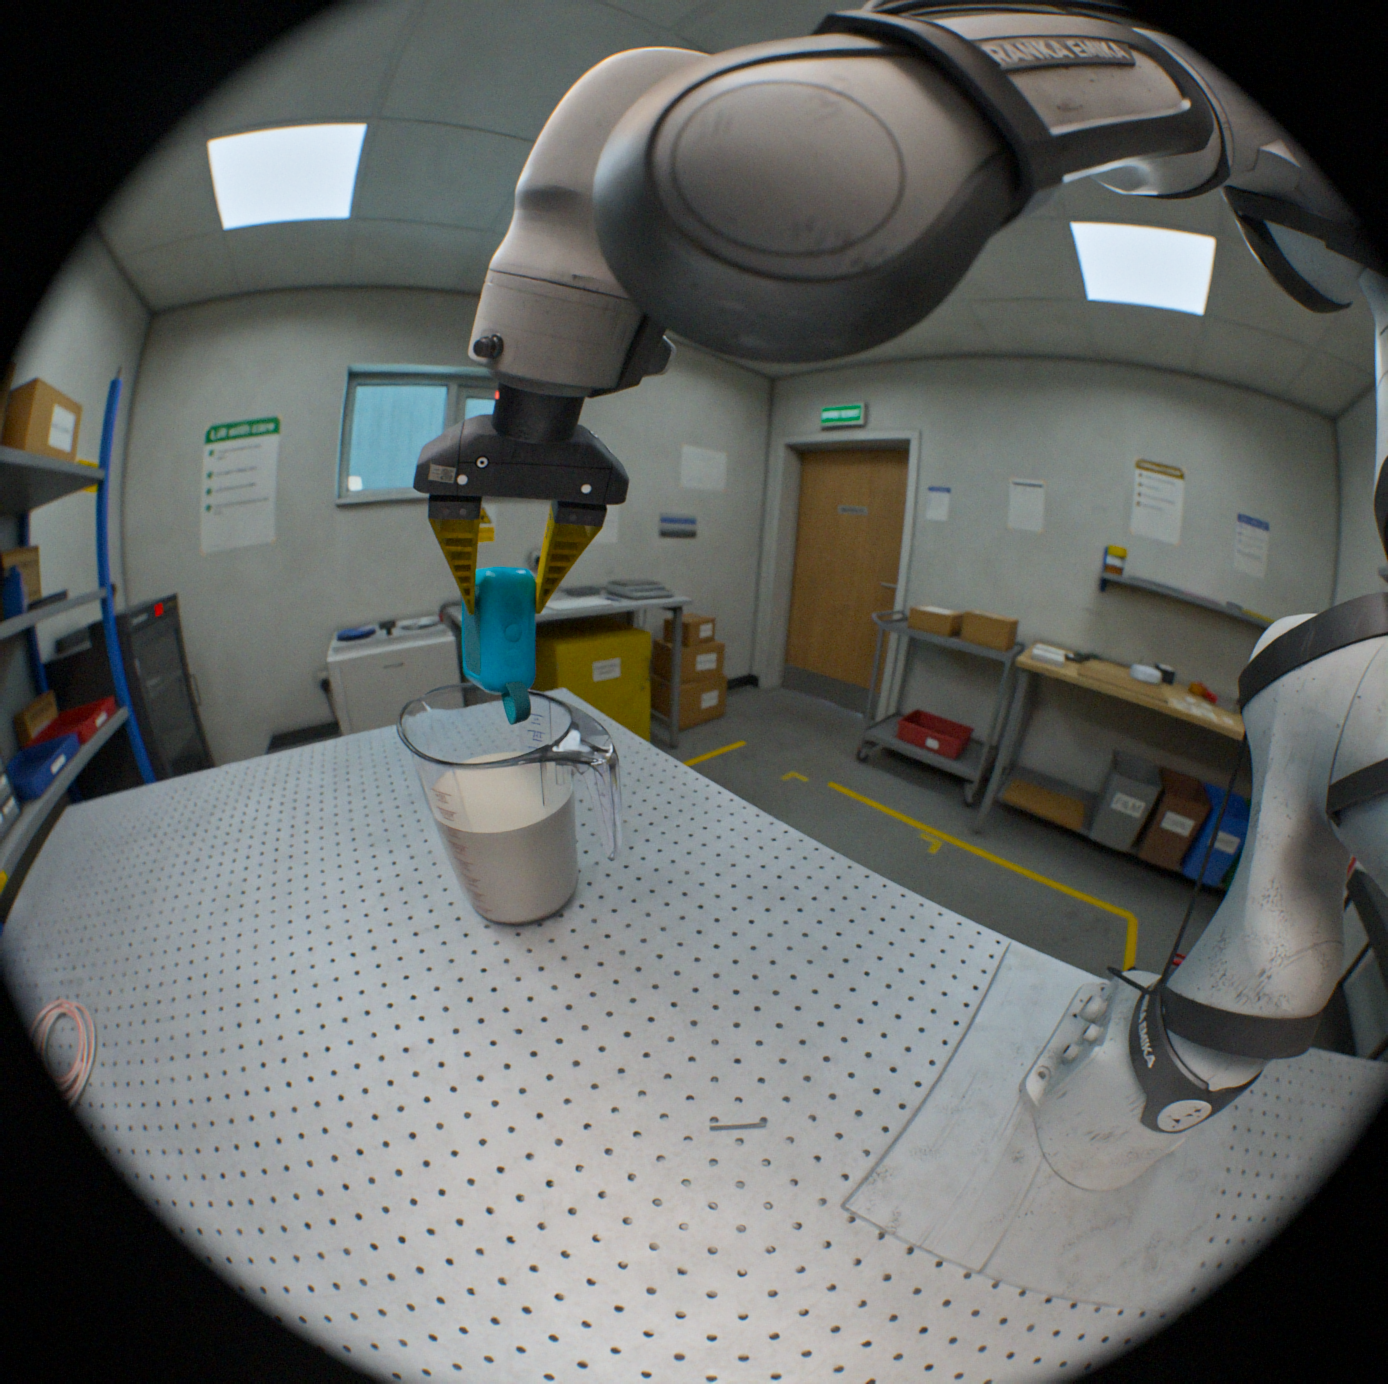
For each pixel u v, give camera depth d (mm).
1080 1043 205
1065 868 1618
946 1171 151
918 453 2440
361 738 677
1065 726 2106
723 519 3186
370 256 901
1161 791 1355
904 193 51
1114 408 1509
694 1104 229
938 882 1627
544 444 208
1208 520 1284
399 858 425
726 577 3371
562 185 93
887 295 73
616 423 2376
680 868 493
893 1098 227
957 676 2576
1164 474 1413
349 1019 216
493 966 323
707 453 2906
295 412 1150
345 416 1420
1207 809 1120
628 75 55
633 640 2329
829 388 2770
